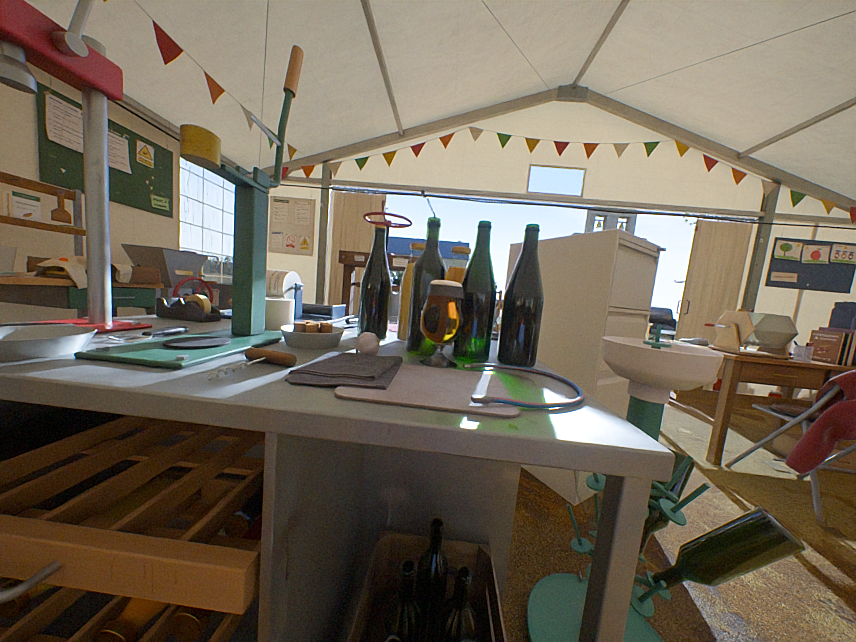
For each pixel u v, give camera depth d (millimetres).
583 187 3337
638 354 585
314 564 452
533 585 914
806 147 2789
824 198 3111
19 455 465
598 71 2933
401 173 3447
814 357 1821
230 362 419
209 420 294
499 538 711
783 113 2586
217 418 293
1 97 1597
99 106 527
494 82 2885
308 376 377
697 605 900
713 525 1258
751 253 3270
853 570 1089
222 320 792
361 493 722
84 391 299
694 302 3354
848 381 1262
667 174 3266
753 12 2027
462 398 351
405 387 371
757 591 966
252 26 1857
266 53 2056
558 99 3203
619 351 620
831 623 883
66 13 1582
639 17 2347
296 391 333
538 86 3110
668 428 2300
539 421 313
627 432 306
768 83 2406
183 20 1733
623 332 1317
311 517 421
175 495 431
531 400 379
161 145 2473
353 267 2474
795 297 3312
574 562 1010
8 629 406
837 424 1285
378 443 285
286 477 335
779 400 2118
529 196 3330
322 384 354
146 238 2426
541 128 3298
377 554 697
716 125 2957
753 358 1683
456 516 712
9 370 315
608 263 1198
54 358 366
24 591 297
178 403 294
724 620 862
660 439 2082
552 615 799
